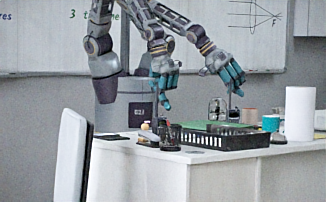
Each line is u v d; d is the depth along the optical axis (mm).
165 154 3071
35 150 4812
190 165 3034
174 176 3057
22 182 4774
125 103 4425
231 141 3159
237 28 5834
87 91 5023
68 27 4862
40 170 4850
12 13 4599
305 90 3506
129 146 3248
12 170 4721
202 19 5594
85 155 2904
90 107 5050
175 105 5529
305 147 3416
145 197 3184
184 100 5580
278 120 3619
